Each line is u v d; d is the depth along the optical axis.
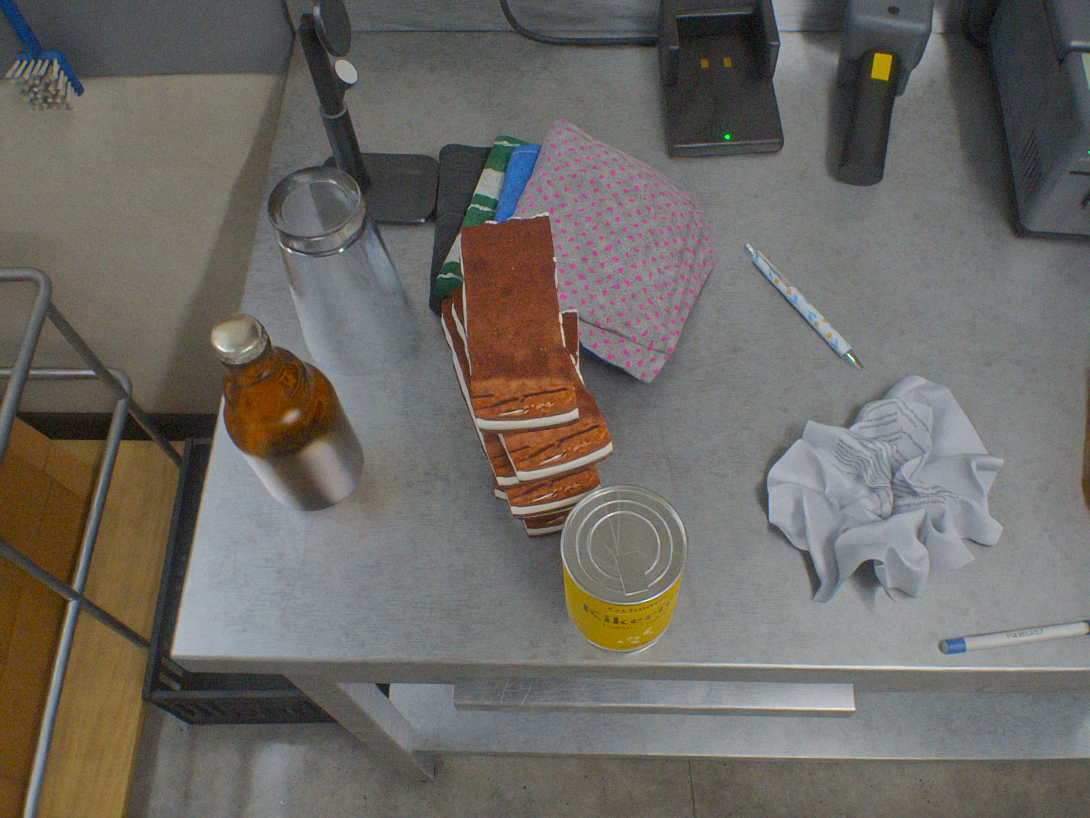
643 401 0.743
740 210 0.821
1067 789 1.454
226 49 0.963
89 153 1.104
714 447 0.724
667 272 0.745
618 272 0.728
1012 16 0.825
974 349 0.756
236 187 1.152
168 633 1.596
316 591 0.683
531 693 0.756
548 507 0.613
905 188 0.827
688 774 1.480
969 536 0.683
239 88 1.015
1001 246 0.799
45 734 1.224
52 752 1.455
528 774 1.486
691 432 0.730
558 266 0.727
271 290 0.796
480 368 0.558
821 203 0.822
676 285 0.746
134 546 1.600
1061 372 0.745
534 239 0.598
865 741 1.274
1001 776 1.466
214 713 1.469
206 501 0.715
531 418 0.549
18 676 1.417
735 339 0.765
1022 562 0.680
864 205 0.820
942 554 0.655
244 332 0.563
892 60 0.815
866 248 0.801
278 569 0.690
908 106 0.868
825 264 0.795
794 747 1.273
